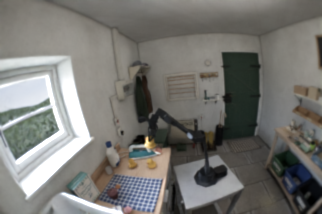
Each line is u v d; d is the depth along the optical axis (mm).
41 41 459
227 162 1970
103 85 1204
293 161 1084
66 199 463
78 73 846
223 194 699
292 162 1102
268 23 1081
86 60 934
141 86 1999
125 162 1130
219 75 2241
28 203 273
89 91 986
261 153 1878
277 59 1439
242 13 1009
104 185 840
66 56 712
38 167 532
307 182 591
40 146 628
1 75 302
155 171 972
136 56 2246
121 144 1474
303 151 706
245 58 2031
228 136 2635
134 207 641
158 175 922
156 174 936
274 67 1587
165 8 1036
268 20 986
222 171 862
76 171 723
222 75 2229
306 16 409
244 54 2009
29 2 248
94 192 705
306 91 817
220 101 2402
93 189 704
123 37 1685
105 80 1242
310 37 540
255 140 2327
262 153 1867
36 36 410
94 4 695
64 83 826
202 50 2145
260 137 2340
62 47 649
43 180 429
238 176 1586
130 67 1833
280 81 1492
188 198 745
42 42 469
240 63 2073
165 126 2784
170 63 2335
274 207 808
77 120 916
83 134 953
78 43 809
